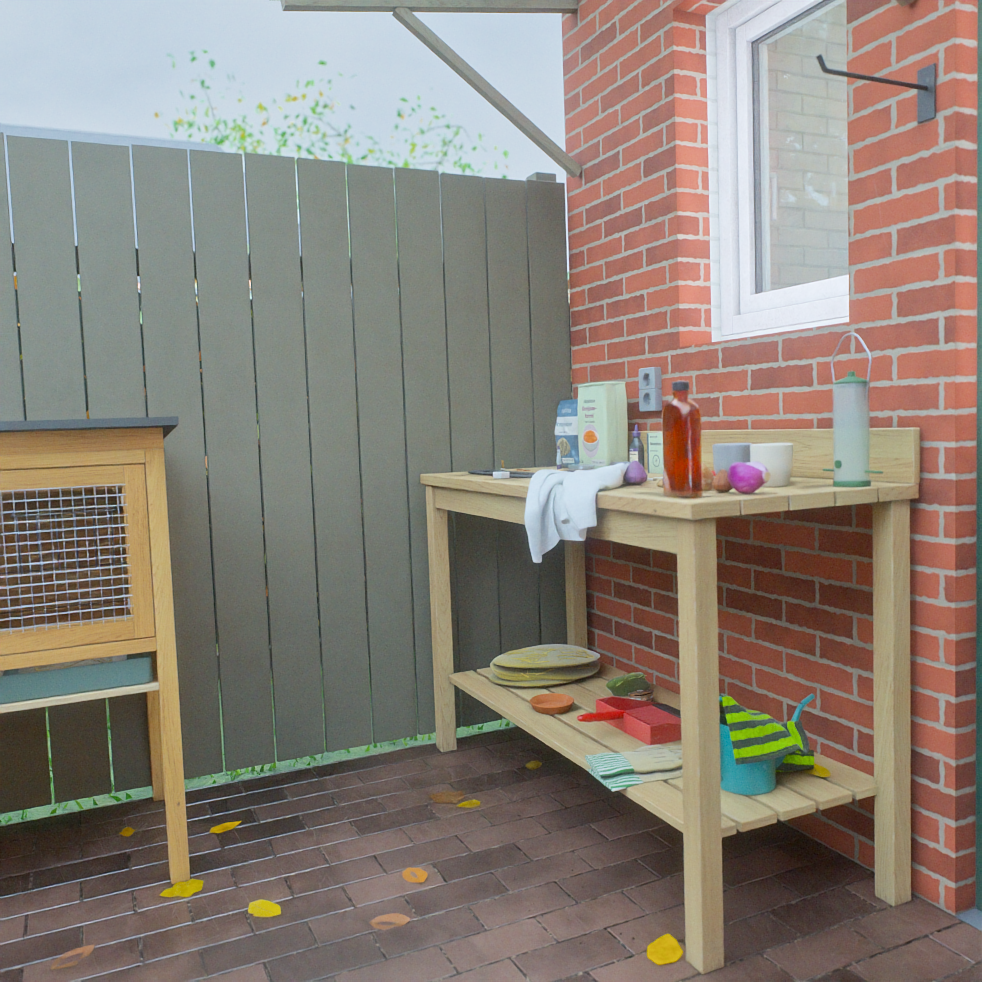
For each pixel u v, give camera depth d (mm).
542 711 2379
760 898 1889
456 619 2905
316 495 2692
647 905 1878
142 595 1979
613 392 2609
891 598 1796
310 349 2663
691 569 1592
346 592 2746
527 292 2953
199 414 2541
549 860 2085
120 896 1991
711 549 1598
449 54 2688
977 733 1793
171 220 2485
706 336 2528
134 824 2358
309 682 2711
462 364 2869
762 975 1630
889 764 1826
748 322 2440
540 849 2140
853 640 1992
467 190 2847
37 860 2176
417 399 2811
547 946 1746
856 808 2015
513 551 2978
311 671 2712
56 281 2373
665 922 1812
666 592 2621
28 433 1871
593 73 2801
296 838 2244
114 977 1694
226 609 2598
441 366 2839
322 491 2699
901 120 1796
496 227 2895
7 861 2176
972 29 1696
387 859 2118
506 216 2908
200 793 2546
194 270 2533
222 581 2589
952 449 1738
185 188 2496
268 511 2635
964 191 1708
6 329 2330
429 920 1850
